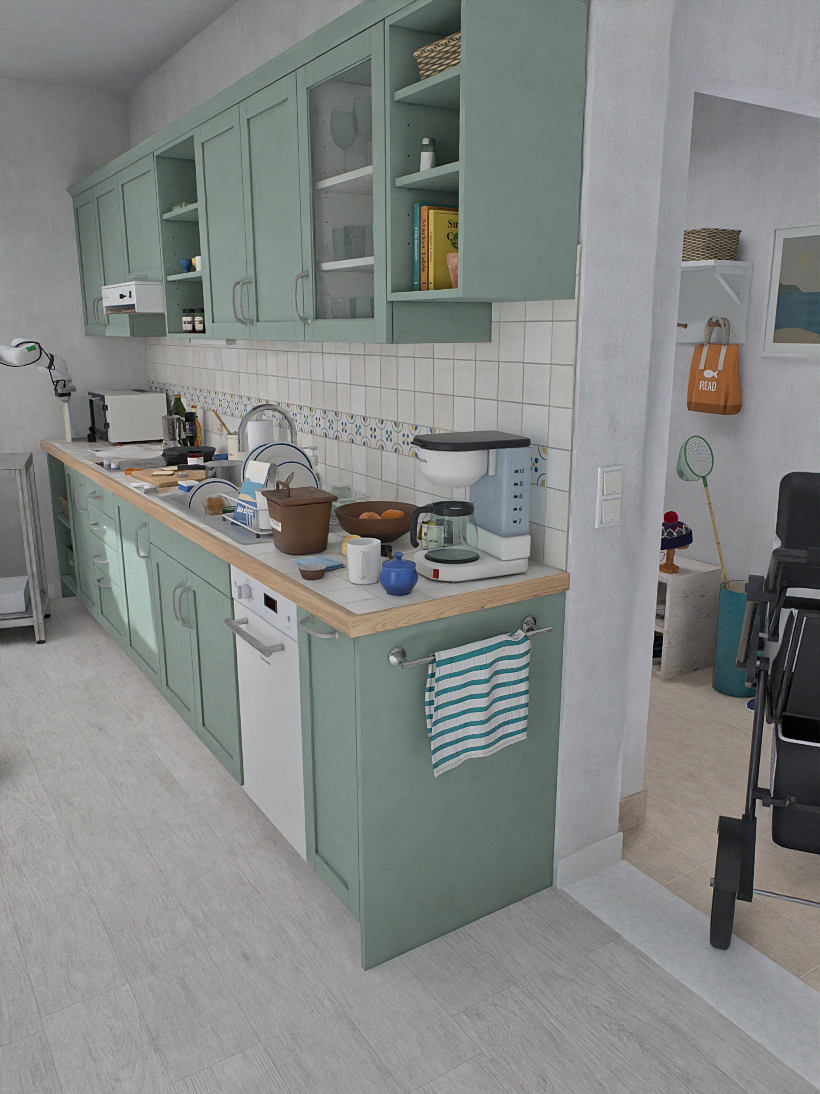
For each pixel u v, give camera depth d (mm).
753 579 1824
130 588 3502
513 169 1786
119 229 3817
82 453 4142
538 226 1852
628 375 2073
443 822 2069
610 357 2028
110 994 1966
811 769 2203
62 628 4364
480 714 1945
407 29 1898
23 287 4442
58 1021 1890
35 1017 1901
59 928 2183
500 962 2061
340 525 2412
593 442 2057
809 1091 1711
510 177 1786
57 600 4814
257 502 2487
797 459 3386
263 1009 1921
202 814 2692
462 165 1725
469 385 2331
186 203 3172
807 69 2334
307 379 3164
